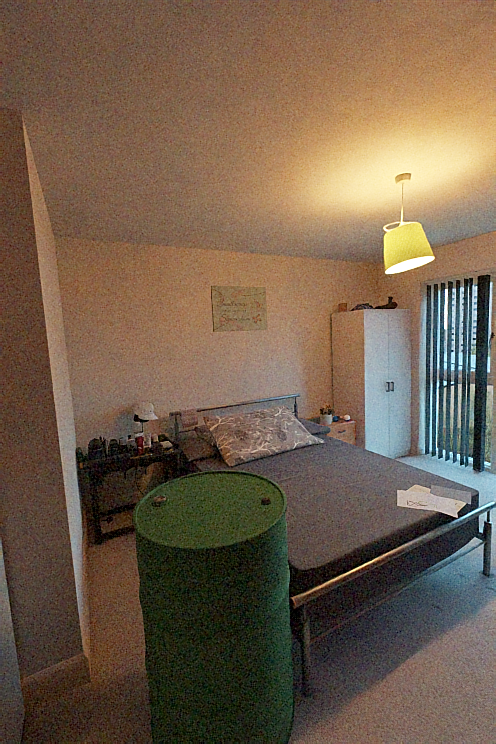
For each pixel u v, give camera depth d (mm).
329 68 1094
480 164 1788
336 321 3841
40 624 1377
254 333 3486
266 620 1088
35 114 1241
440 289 3722
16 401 1282
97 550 2416
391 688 1382
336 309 3976
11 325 1256
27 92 1133
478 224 2824
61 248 2629
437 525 1758
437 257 3543
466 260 3284
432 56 1067
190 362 3187
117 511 2886
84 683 1459
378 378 3629
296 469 2425
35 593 1360
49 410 1335
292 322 3697
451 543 1815
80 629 1451
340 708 1318
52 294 1820
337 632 1655
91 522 2806
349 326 3662
